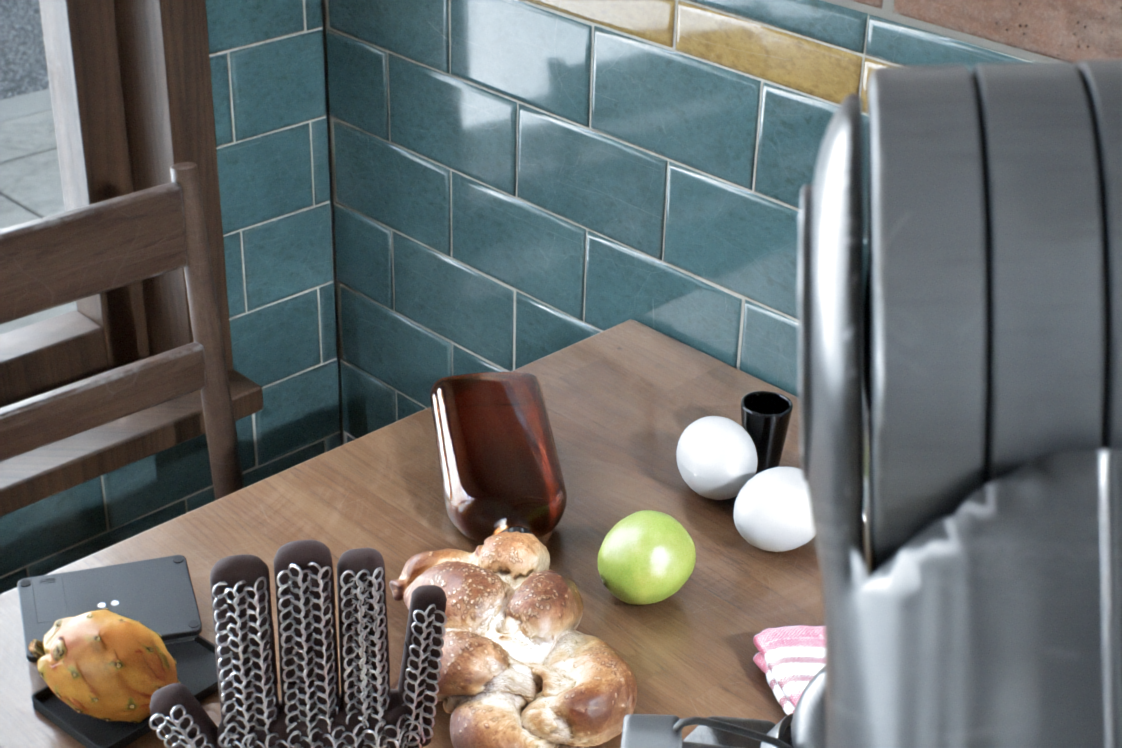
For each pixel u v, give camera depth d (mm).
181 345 1934
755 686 1186
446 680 1104
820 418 313
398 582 1215
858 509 310
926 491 300
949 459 297
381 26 1820
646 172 1601
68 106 1829
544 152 1696
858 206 304
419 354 1962
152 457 1942
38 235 1595
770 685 1176
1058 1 1241
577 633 1171
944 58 1325
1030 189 295
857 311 299
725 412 1515
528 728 1097
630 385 1553
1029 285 290
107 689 1104
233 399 1915
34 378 1895
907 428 296
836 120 327
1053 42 1255
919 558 301
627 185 1625
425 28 1769
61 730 1130
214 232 1887
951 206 296
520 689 1107
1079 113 304
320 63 1909
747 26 1457
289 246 1972
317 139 1944
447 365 1930
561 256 1727
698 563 1313
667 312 1642
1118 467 286
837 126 324
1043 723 285
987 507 293
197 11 1770
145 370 1713
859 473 306
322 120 1941
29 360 1882
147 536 1327
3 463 1783
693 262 1594
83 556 1922
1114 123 300
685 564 1240
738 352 1593
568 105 1650
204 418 1799
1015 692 288
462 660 1104
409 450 1447
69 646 1108
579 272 1715
